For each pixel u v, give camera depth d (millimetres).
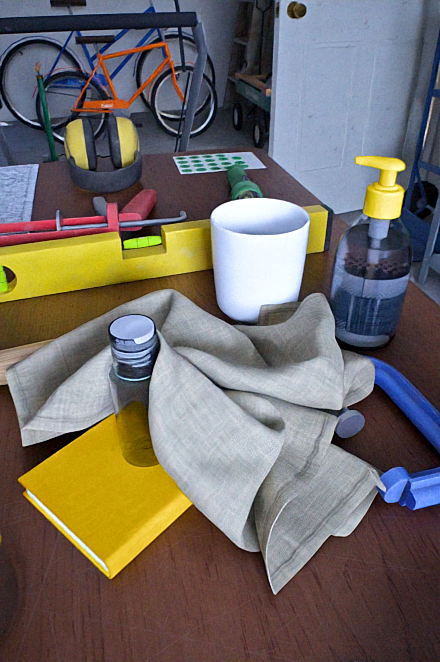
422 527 310
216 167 896
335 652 252
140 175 824
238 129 4037
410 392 384
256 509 306
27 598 275
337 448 339
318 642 256
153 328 288
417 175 2360
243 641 257
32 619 266
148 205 686
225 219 493
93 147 838
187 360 335
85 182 787
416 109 2479
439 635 258
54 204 758
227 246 444
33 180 839
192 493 289
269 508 295
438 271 1923
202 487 287
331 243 641
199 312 412
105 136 3903
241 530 290
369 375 396
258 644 256
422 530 308
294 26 2027
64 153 3601
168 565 291
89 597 276
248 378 334
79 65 4006
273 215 502
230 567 290
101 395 318
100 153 3590
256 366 415
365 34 2167
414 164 2323
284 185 819
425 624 263
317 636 259
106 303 527
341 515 305
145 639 258
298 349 392
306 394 346
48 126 3286
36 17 829
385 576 285
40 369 396
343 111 2321
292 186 815
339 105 2297
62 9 4109
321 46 2111
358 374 399
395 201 392
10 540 304
